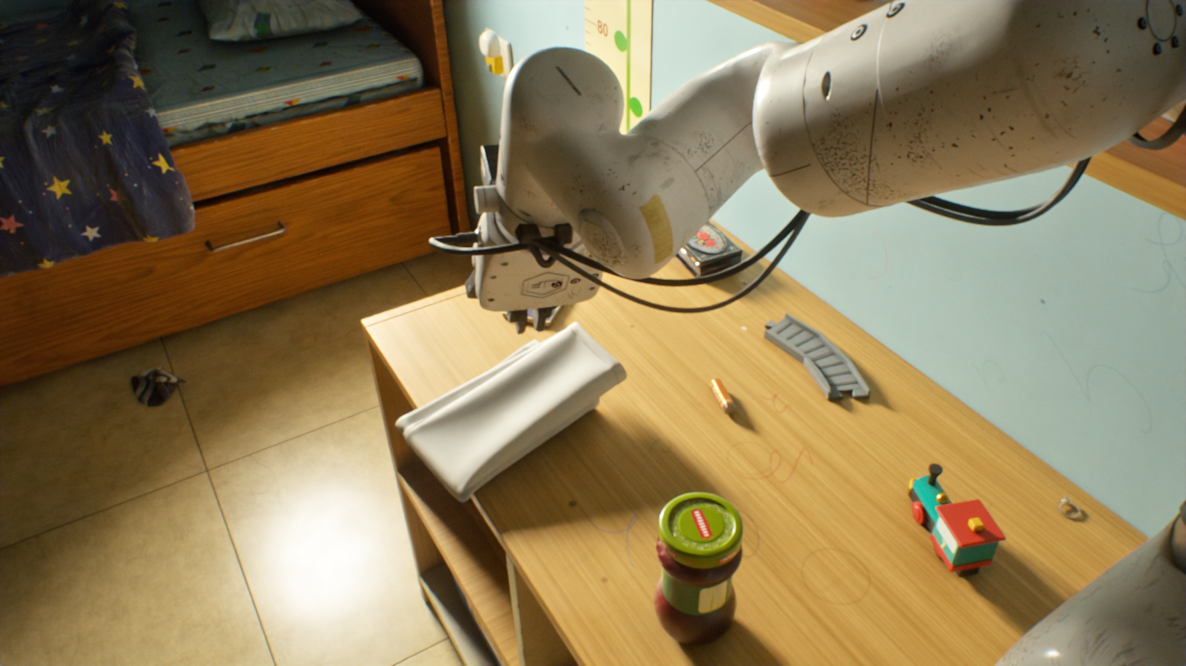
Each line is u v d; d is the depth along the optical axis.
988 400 1.026
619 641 0.810
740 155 0.552
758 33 1.161
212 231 2.009
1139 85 0.306
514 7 1.755
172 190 1.867
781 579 0.861
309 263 2.178
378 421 1.901
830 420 1.034
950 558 0.843
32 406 1.947
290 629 1.505
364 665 1.452
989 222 0.517
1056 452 0.966
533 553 0.888
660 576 0.865
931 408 1.049
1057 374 0.932
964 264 0.991
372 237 2.233
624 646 0.806
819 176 0.399
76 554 1.632
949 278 1.017
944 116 0.336
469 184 2.322
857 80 0.365
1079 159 0.335
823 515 0.923
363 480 1.769
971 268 0.985
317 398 1.960
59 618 1.526
